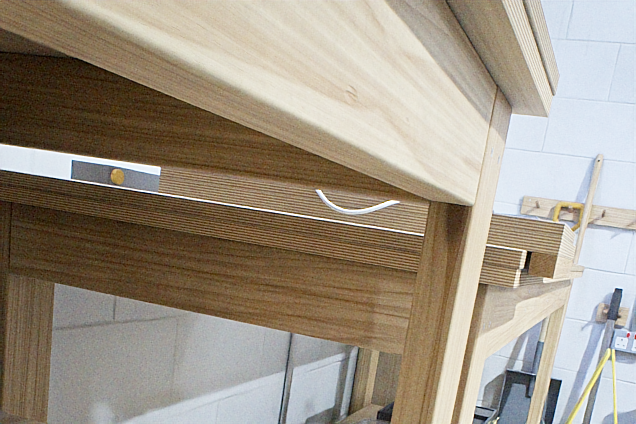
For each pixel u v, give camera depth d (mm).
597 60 3085
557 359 3362
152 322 1481
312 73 254
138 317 1432
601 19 3052
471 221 583
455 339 628
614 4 3026
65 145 758
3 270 942
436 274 599
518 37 436
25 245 923
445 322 604
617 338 3213
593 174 3131
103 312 1328
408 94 359
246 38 209
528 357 3406
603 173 3155
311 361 2382
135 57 184
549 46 548
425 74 378
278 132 293
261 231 779
